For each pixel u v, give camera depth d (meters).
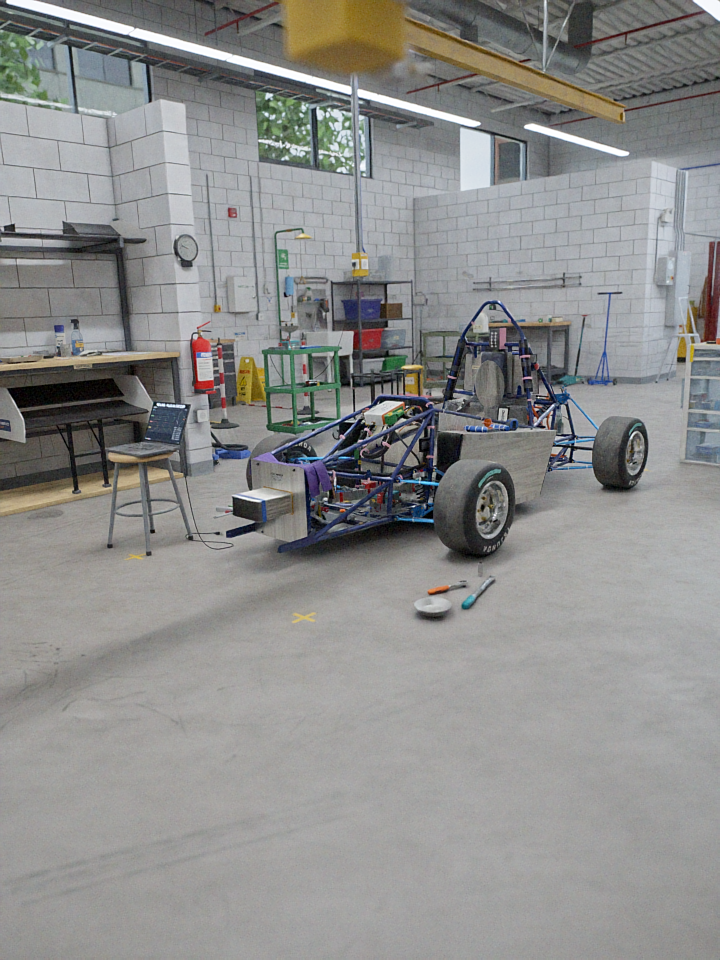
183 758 2.054
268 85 9.584
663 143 14.249
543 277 11.478
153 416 4.063
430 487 4.067
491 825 1.749
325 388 6.741
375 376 7.427
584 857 1.638
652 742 2.056
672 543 3.724
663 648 2.608
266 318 10.789
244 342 10.554
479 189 11.930
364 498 3.718
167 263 5.322
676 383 10.749
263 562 3.642
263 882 1.597
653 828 1.721
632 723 2.152
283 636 2.806
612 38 9.909
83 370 5.621
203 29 9.433
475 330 9.456
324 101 10.354
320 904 1.533
